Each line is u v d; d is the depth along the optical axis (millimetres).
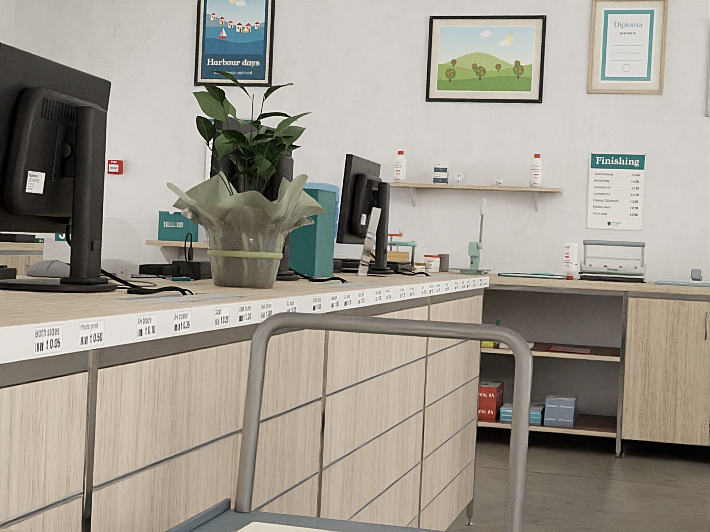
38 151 2008
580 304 7023
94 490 1555
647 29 6909
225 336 1982
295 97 7443
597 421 6712
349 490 2812
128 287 2253
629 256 6952
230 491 2043
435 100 7208
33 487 1407
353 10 7347
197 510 1903
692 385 6209
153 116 7678
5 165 1970
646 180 6925
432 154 7233
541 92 7052
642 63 6917
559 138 7045
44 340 1378
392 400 3202
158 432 1742
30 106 1972
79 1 7798
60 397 1457
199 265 2894
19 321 1374
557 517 4850
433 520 3858
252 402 1741
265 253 2538
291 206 2551
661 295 6244
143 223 7701
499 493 5267
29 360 1383
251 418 1738
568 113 7032
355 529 1655
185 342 1821
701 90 6847
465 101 7164
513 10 7106
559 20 7040
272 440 2246
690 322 6209
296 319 1744
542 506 5044
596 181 6988
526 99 7074
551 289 6383
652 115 6914
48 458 1437
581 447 6614
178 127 7636
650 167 6919
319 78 7404
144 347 1681
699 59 6849
